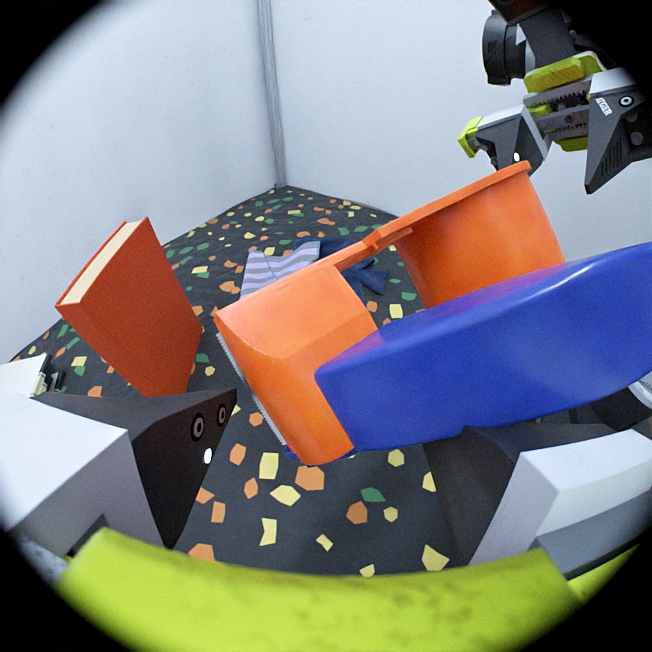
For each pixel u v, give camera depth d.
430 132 0.467
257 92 0.578
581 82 0.086
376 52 0.413
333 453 0.076
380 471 0.268
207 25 0.381
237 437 0.297
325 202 0.712
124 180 0.449
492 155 0.158
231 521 0.231
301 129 0.652
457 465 0.059
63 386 0.332
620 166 0.078
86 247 0.442
